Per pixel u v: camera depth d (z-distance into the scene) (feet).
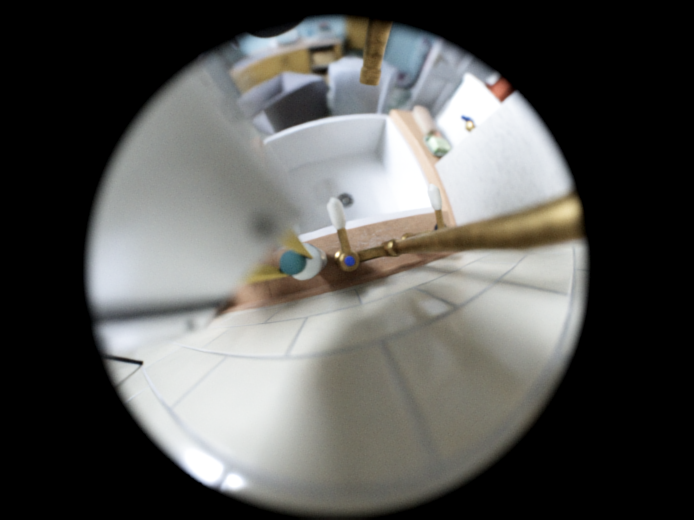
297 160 1.523
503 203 0.357
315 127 0.997
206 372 0.171
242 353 0.277
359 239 0.949
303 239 1.093
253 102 1.474
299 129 0.969
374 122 0.999
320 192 1.715
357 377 0.166
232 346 0.318
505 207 0.352
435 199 0.486
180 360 0.187
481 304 0.188
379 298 0.487
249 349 0.300
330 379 0.173
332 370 0.195
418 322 0.256
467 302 0.227
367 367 0.182
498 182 0.330
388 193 1.685
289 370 0.208
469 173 0.529
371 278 0.809
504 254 0.334
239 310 0.864
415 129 0.797
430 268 0.645
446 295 0.310
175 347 0.263
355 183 1.687
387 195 1.689
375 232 0.940
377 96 1.345
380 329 0.288
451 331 0.177
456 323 0.188
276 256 0.978
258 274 0.307
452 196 0.816
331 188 1.705
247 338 0.375
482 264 0.376
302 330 0.386
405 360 0.168
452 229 0.230
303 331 0.378
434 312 0.263
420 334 0.214
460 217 0.817
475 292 0.242
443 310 0.252
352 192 1.703
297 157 1.459
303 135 1.081
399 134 0.936
